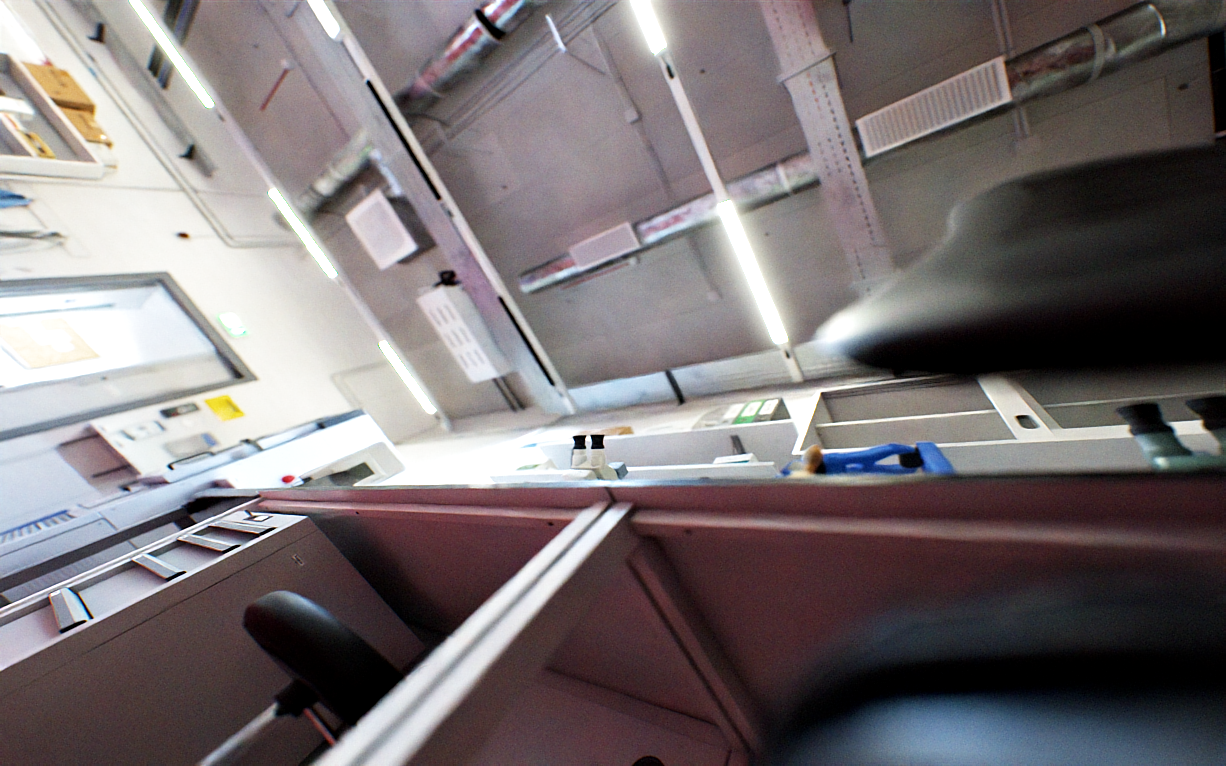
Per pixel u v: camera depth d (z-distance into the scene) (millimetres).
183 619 789
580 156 3378
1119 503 307
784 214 2948
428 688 337
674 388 3177
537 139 3464
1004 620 75
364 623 1012
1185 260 103
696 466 1413
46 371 4883
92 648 703
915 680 80
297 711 548
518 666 362
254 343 4584
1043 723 64
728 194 2362
